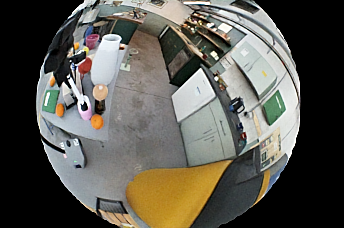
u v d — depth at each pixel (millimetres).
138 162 987
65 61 86
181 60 1950
